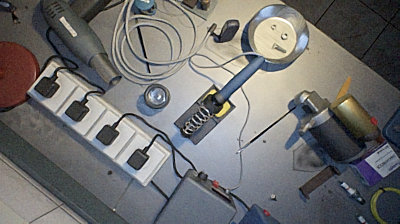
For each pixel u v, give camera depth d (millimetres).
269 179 508
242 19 522
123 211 505
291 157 510
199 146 511
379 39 1415
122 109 514
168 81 516
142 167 472
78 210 436
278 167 509
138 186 507
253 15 523
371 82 517
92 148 510
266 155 510
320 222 505
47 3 454
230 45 520
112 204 505
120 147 474
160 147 483
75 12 470
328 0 1425
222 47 520
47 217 385
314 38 521
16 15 522
